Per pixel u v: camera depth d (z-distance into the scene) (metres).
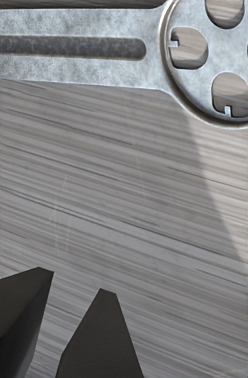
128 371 0.057
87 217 0.221
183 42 0.184
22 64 0.210
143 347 0.227
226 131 0.186
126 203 0.212
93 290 0.231
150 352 0.227
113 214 0.216
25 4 0.207
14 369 0.066
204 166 0.193
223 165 0.190
